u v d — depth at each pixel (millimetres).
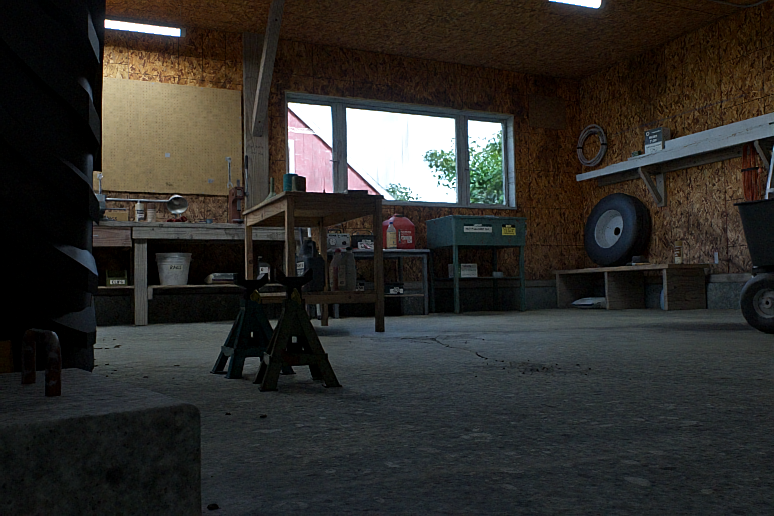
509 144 7448
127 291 5622
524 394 1344
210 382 1641
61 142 1074
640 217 6718
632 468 777
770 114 5429
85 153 1114
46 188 1073
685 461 803
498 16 5941
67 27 1093
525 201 7418
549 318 4829
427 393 1386
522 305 6517
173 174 5871
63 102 1060
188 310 5780
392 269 6720
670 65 6616
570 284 7267
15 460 353
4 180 1042
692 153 5998
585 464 799
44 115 1060
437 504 661
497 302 6941
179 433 404
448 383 1530
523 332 3304
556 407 1189
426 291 6106
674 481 722
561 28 6244
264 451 902
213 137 6028
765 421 1027
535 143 7510
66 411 394
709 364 1788
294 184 3509
